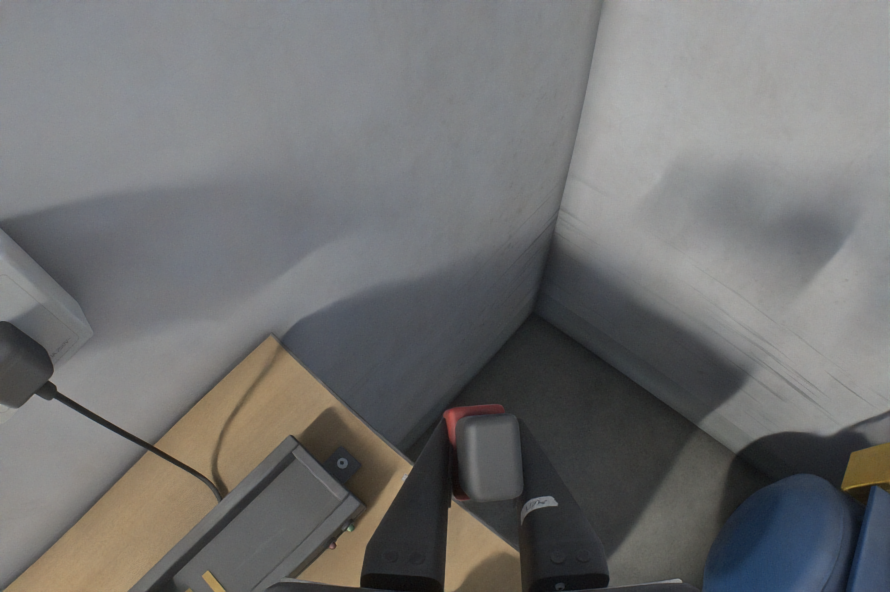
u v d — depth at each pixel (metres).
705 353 0.934
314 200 0.392
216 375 0.414
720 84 0.546
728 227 0.696
